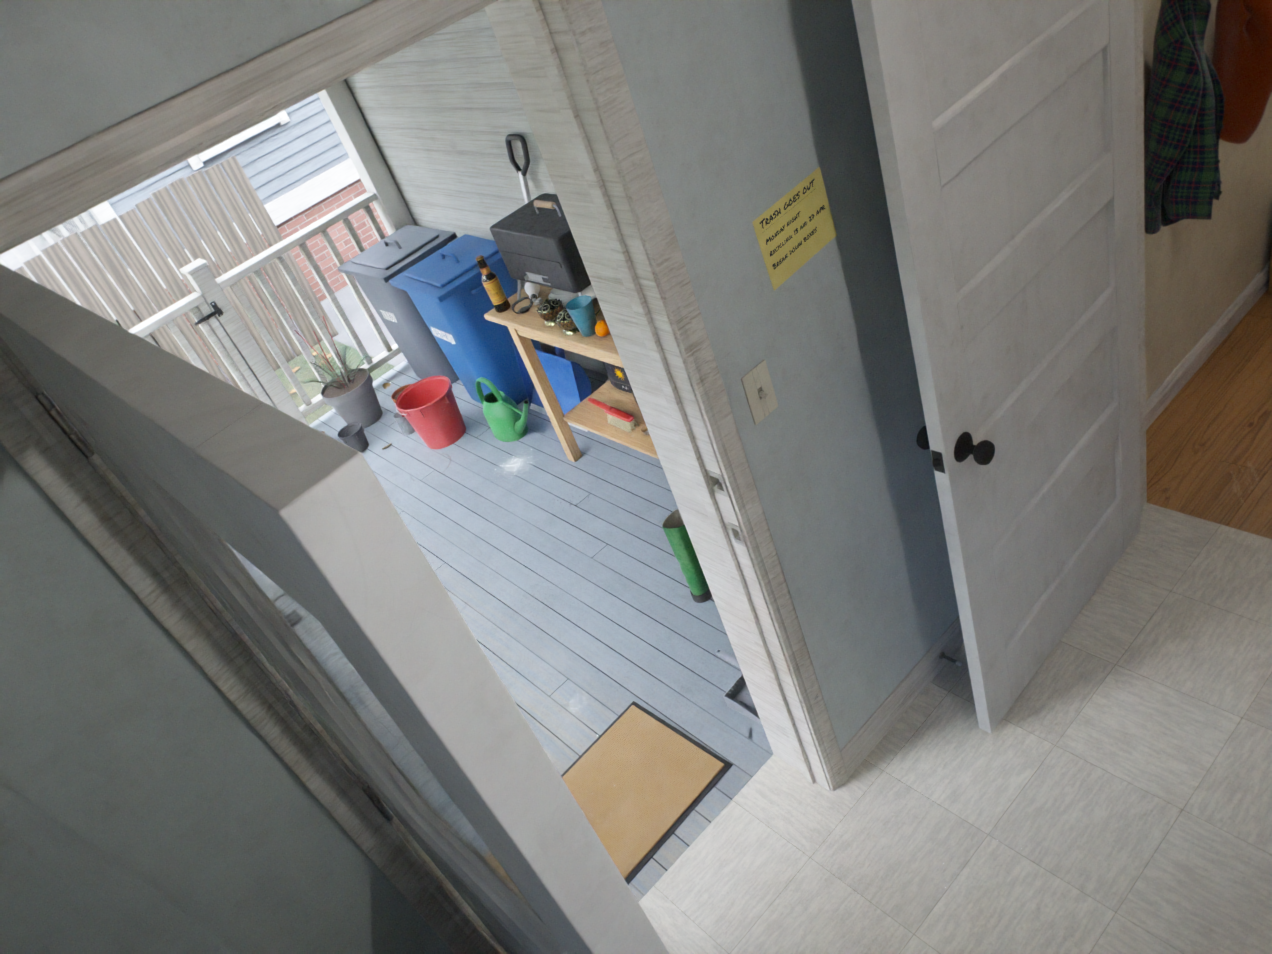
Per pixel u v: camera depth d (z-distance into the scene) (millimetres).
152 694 1269
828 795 2499
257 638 1214
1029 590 2428
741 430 1883
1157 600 2642
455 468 4383
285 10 1142
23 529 1116
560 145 1590
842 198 1885
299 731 1417
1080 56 1891
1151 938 2007
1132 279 2333
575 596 3428
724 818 2544
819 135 1794
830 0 1715
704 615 3150
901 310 2117
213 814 1375
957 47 1627
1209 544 2732
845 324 2002
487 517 3993
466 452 4463
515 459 4277
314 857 1510
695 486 1995
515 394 4626
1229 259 3256
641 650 3118
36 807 1213
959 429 1951
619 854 2548
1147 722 2377
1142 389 2665
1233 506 2810
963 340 1871
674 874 2464
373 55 1215
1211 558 2693
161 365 591
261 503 419
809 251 1863
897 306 2103
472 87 3928
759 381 1868
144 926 1355
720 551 2099
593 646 3203
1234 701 2348
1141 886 2090
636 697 2969
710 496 1951
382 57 1279
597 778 2763
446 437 4527
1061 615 2590
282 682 1441
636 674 3043
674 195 1608
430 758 586
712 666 2968
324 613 508
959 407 1928
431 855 1519
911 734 2561
